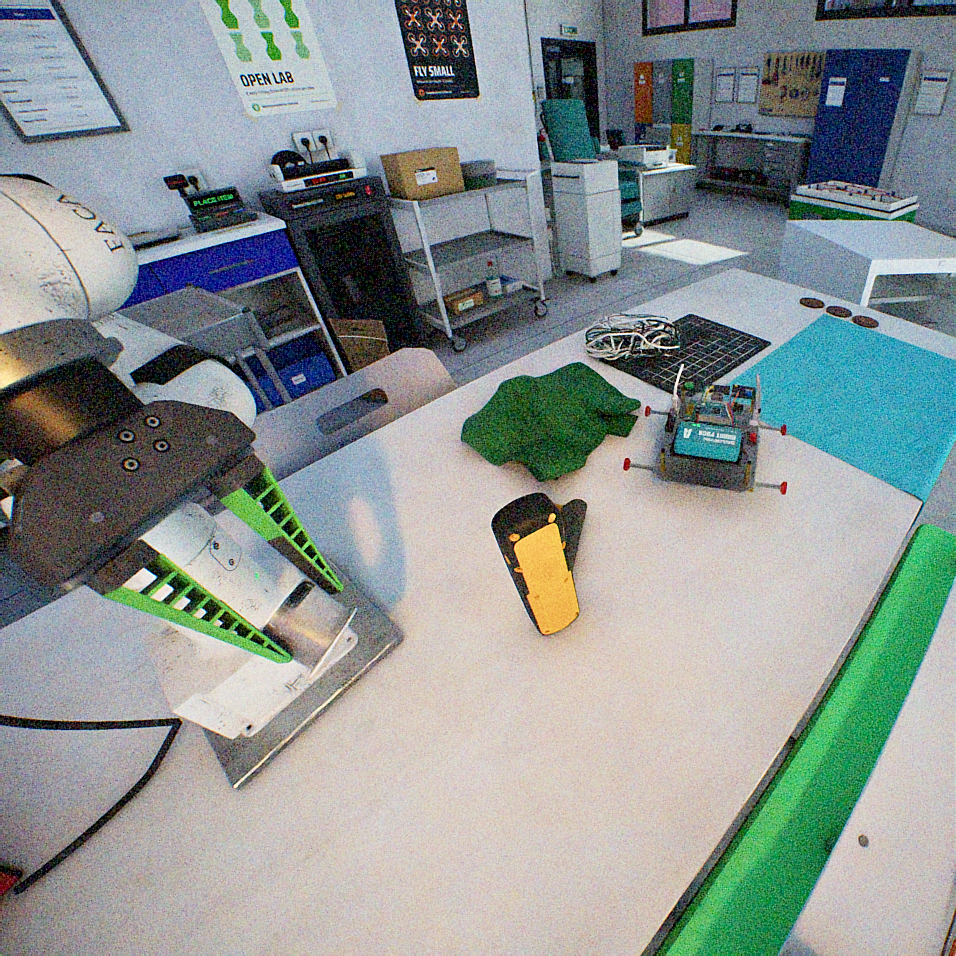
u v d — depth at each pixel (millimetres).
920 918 241
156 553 197
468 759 353
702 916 287
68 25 1176
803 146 5359
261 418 658
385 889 280
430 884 284
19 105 1179
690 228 4705
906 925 239
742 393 635
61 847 278
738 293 1146
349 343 1976
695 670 419
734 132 5764
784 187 6098
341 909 269
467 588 486
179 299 1309
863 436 690
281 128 1769
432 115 2224
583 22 6222
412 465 641
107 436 186
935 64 4228
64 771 317
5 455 211
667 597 481
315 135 1853
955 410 743
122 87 1343
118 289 201
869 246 1340
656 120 6393
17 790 303
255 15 1514
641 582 496
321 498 588
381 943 257
